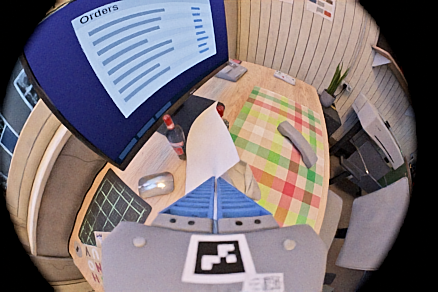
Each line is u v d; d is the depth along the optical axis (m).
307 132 0.353
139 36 0.115
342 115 0.745
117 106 0.149
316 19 0.273
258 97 0.461
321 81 0.706
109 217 0.242
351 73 0.383
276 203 0.250
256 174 0.296
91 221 0.225
